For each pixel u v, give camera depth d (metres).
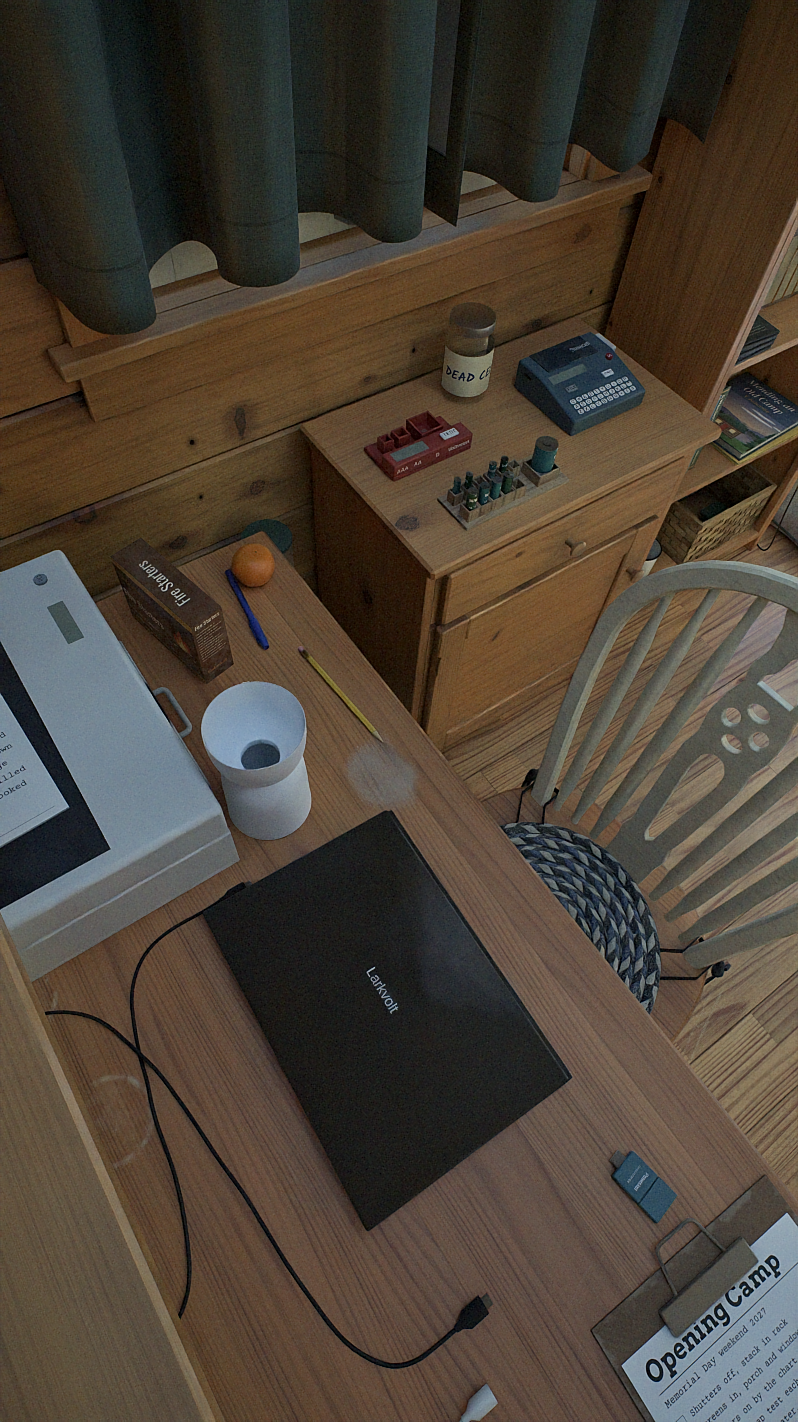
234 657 1.012
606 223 1.343
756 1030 1.531
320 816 0.904
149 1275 0.313
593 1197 0.722
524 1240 0.702
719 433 1.318
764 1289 0.689
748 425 1.812
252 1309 0.667
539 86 0.947
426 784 0.932
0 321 0.918
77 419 1.064
